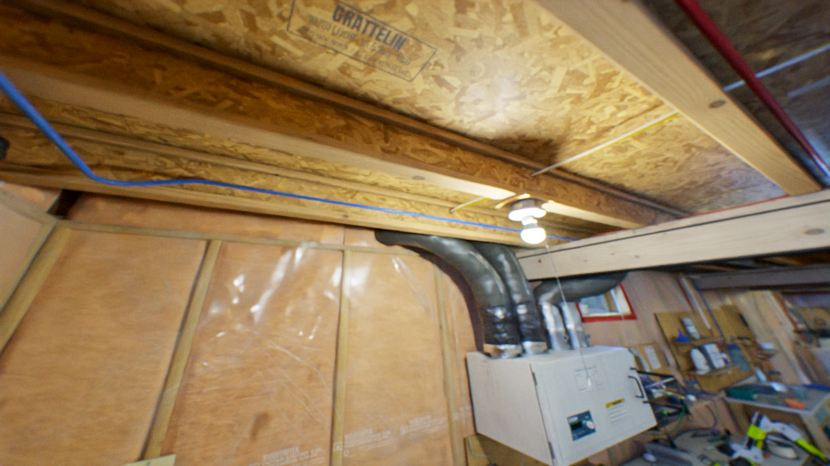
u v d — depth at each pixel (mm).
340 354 1292
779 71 684
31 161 758
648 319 2772
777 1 523
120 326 997
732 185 1350
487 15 536
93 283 1020
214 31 554
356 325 1394
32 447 806
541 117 830
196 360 1049
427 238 1523
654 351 2515
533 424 1163
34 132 788
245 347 1133
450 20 544
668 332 2786
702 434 2130
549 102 769
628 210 1376
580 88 722
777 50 626
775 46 616
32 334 890
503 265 1676
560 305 1700
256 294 1240
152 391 958
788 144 1006
